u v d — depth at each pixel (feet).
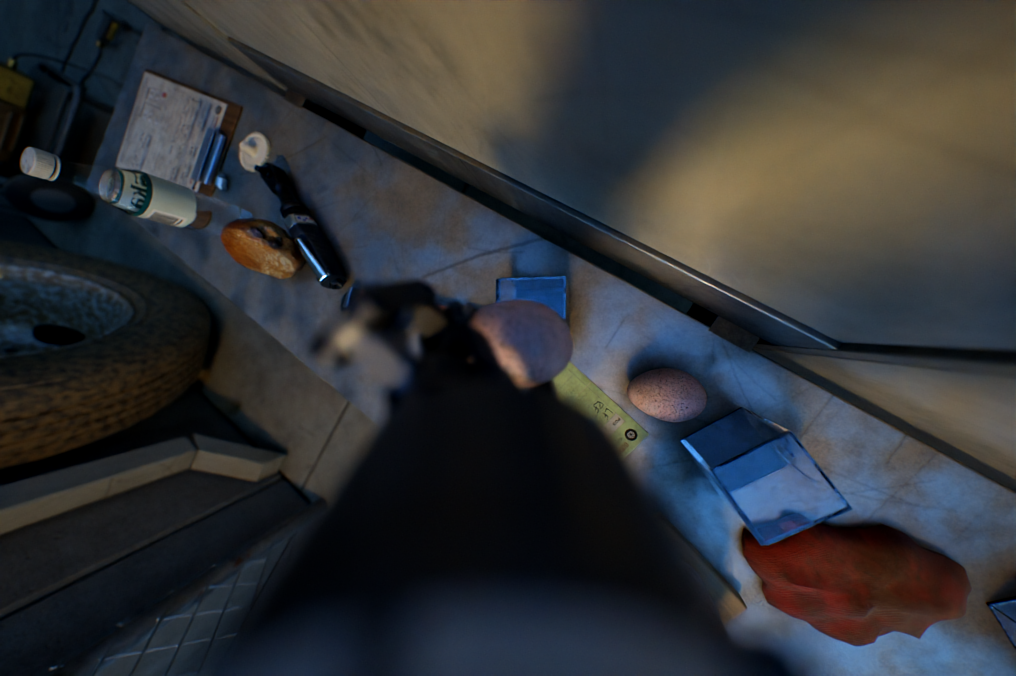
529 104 0.543
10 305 3.304
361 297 0.246
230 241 1.300
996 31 0.191
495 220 1.280
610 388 1.144
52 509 2.445
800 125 0.312
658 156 0.479
